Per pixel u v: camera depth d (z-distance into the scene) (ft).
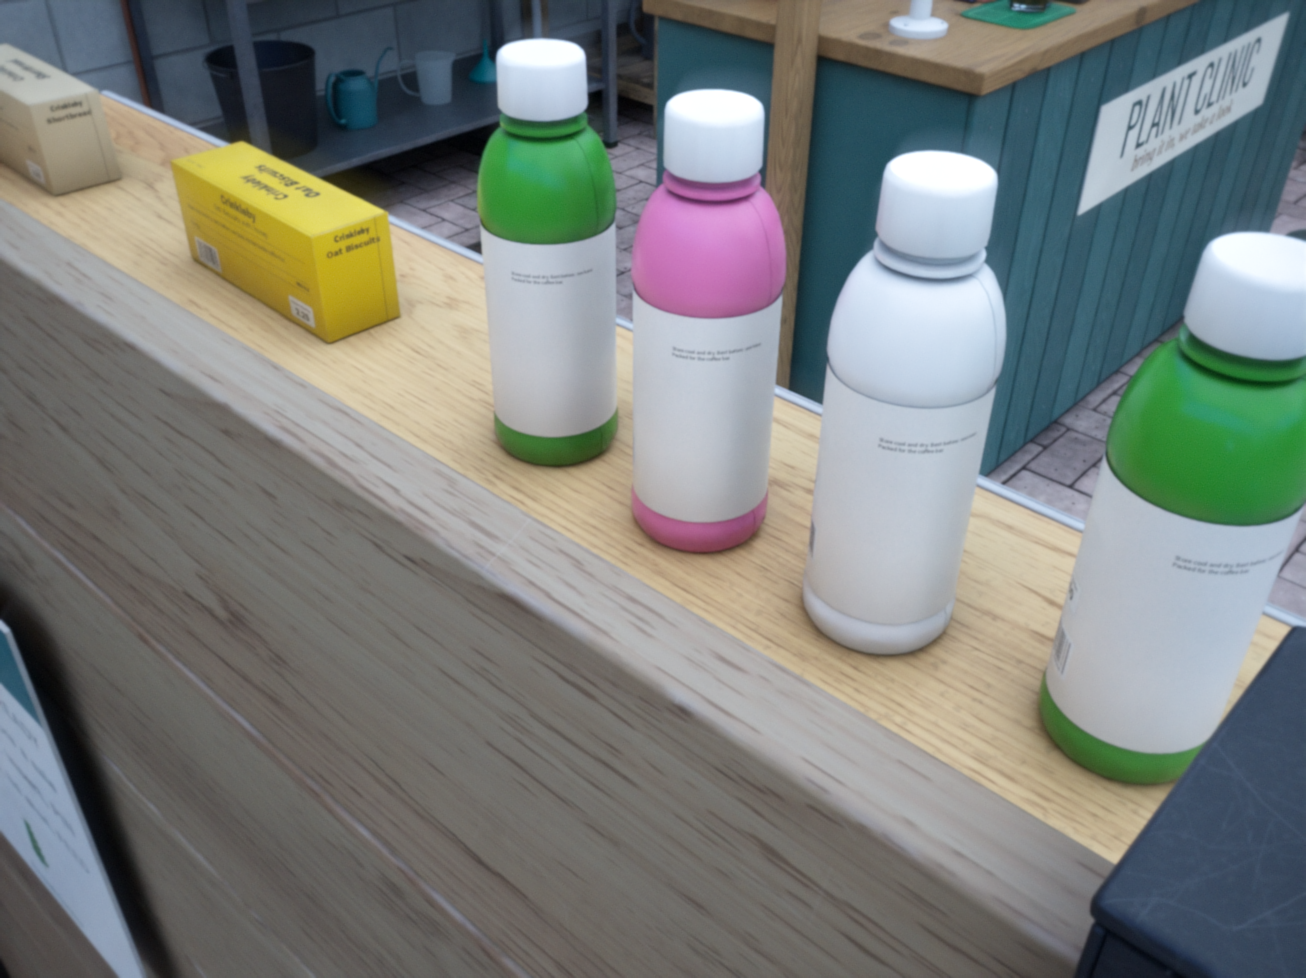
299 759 1.067
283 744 1.079
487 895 0.904
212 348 0.909
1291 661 0.520
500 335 1.719
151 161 2.836
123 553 1.164
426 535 0.730
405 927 1.064
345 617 0.864
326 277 2.062
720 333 1.454
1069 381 8.444
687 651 0.645
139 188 2.700
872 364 1.273
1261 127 9.383
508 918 0.895
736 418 1.532
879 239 1.290
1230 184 9.378
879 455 1.327
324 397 0.853
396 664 0.838
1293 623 1.549
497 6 13.757
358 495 0.768
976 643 1.516
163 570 1.102
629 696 0.648
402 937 1.082
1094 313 8.268
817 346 7.217
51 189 2.653
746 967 0.686
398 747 0.899
